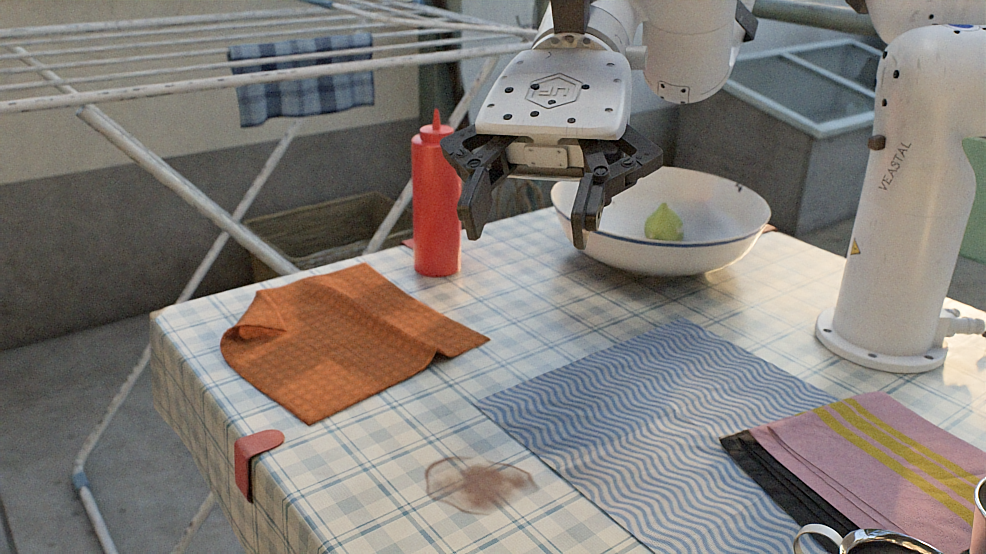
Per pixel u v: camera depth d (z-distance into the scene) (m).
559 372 0.776
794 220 3.018
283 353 0.793
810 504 0.609
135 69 2.130
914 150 0.722
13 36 1.424
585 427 0.699
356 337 0.823
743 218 1.030
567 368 0.783
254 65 1.363
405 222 2.558
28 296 2.172
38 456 1.799
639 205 1.109
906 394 0.760
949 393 0.763
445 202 0.917
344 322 0.849
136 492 1.703
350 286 0.925
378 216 2.679
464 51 1.353
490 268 0.981
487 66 1.433
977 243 1.268
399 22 1.286
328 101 1.463
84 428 1.893
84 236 2.204
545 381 0.762
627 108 0.570
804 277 0.981
